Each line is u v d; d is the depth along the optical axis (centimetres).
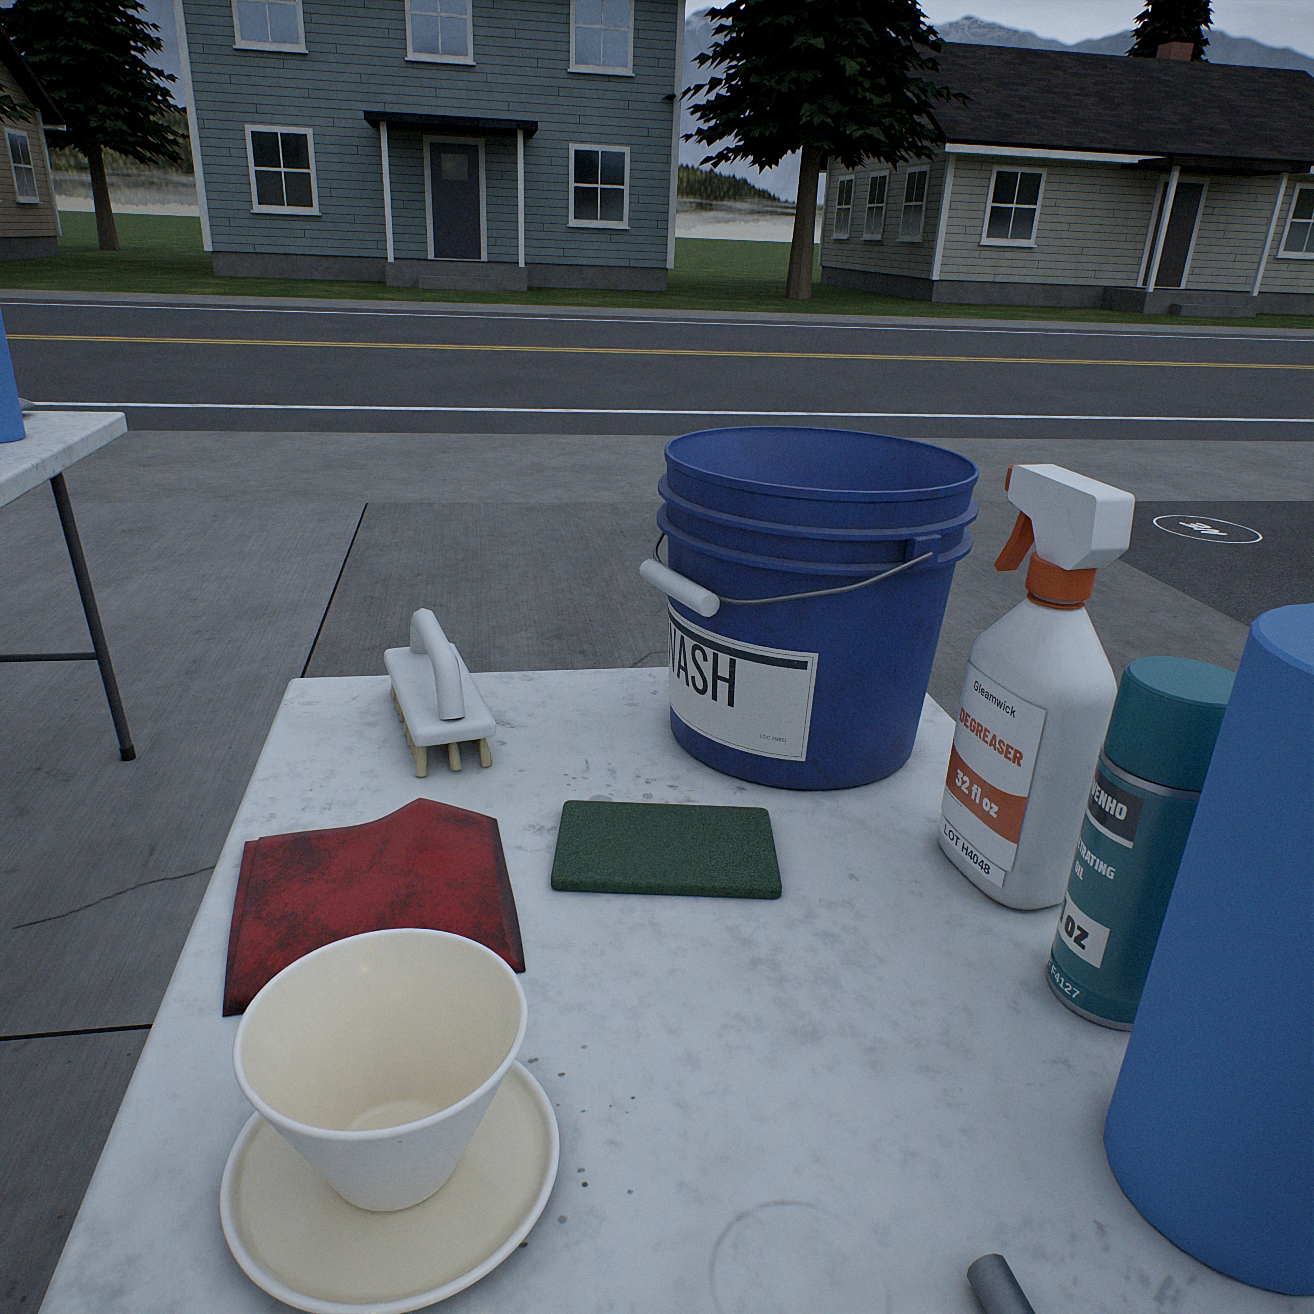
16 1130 132.7
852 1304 40.2
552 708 88.8
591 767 79.4
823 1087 50.4
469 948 46.0
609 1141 46.9
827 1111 49.0
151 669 267.5
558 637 300.1
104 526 385.7
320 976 45.0
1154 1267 42.2
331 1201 42.6
